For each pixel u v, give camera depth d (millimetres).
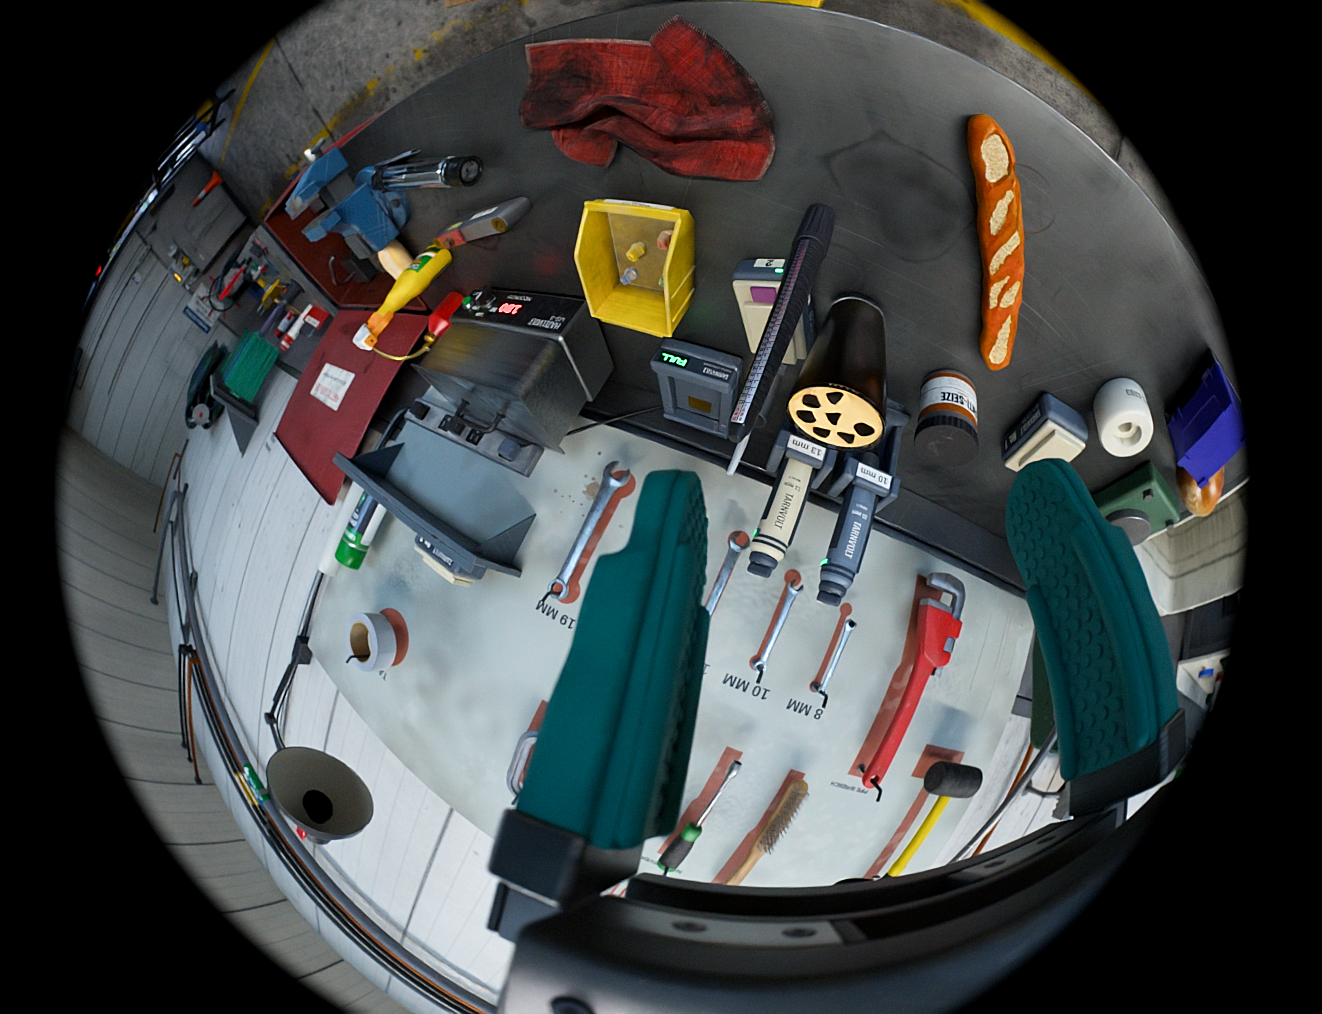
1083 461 234
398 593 604
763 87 142
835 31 68
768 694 469
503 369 456
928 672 382
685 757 55
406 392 834
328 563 567
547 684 516
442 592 591
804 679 467
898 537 542
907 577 488
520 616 559
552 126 220
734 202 263
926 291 241
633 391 680
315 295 898
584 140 215
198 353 1750
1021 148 64
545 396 485
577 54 140
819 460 395
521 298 499
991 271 163
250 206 1263
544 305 482
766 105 146
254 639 664
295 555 729
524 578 579
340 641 586
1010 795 186
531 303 489
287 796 201
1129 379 113
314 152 183
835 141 162
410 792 488
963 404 277
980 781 279
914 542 534
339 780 298
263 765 504
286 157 791
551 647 536
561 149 234
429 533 479
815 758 421
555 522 605
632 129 203
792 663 479
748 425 170
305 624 635
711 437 625
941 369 306
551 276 471
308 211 595
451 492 658
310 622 650
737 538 553
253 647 655
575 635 53
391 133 229
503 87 179
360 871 388
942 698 409
